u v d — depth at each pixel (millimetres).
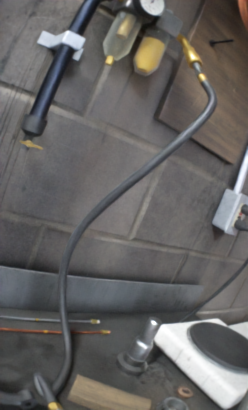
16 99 440
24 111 452
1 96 425
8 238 518
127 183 439
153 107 574
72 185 549
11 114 445
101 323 626
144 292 716
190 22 539
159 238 712
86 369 457
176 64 553
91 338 556
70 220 572
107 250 644
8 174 479
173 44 541
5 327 477
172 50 547
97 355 508
